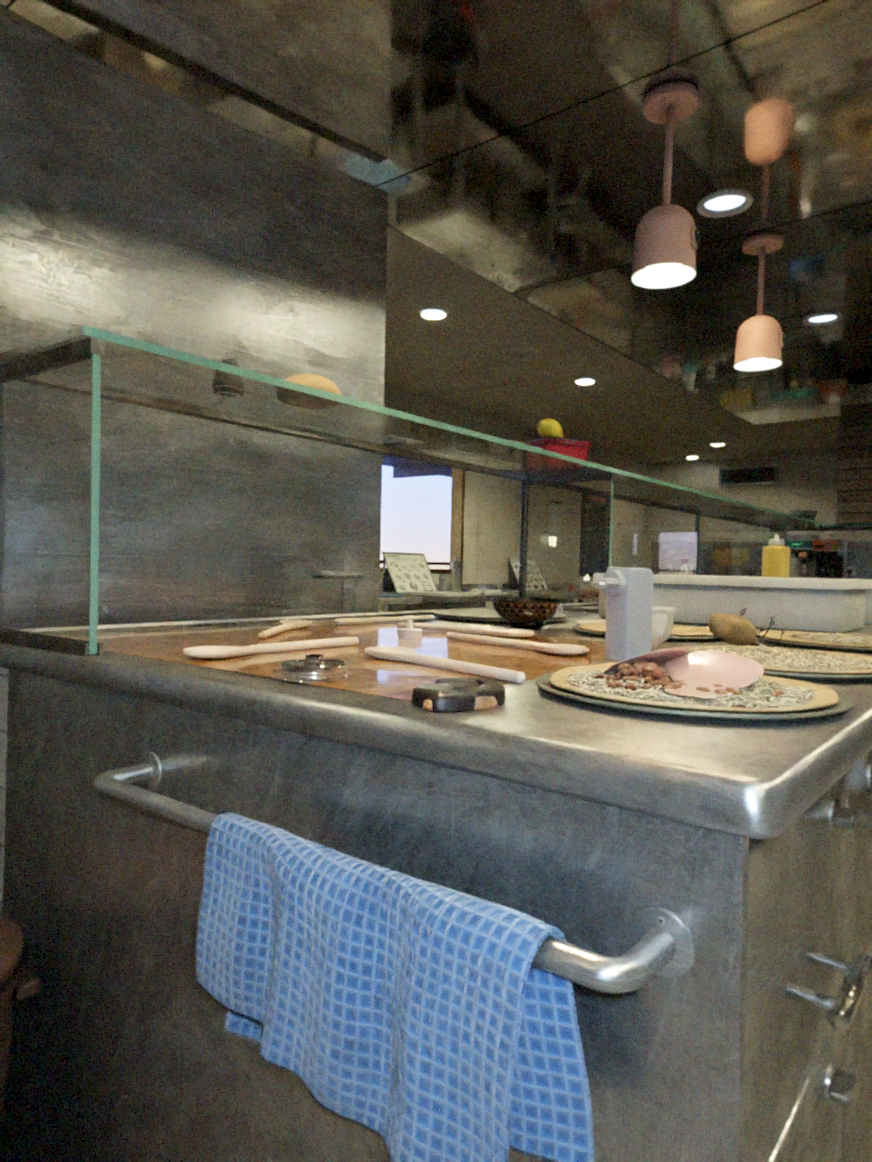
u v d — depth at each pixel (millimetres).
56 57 1501
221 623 1485
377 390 2032
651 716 665
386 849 665
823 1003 565
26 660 1068
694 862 498
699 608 1844
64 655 1005
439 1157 518
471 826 609
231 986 661
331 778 708
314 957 591
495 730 590
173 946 864
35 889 1069
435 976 522
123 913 929
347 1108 575
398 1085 540
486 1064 499
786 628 1727
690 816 489
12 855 1114
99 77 1553
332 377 1936
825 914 687
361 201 1980
